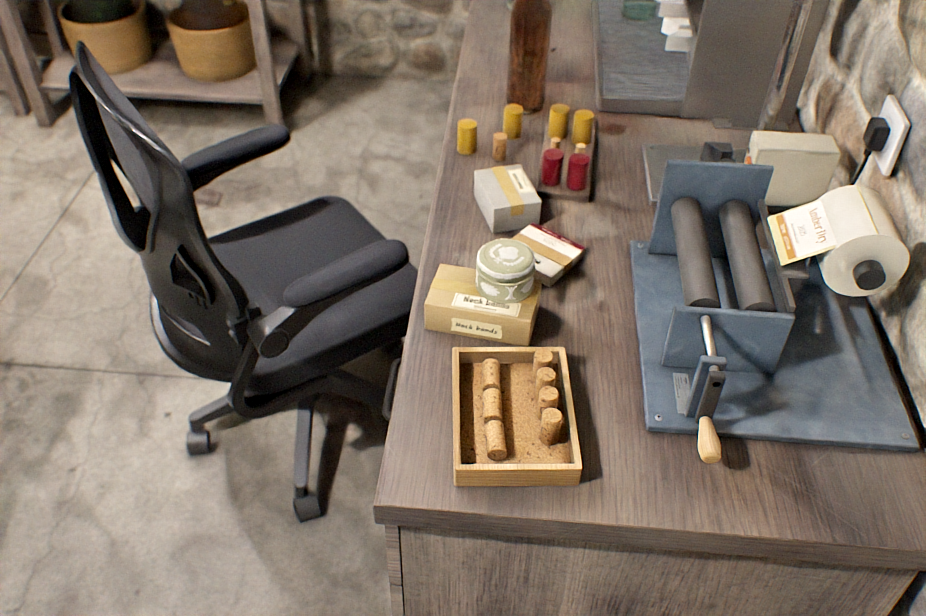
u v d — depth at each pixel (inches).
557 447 41.24
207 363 67.35
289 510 78.57
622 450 41.74
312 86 136.47
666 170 48.00
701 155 59.43
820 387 44.29
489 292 46.26
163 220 53.93
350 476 81.42
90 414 86.59
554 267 50.60
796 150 52.93
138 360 92.16
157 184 51.91
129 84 123.06
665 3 67.11
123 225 64.12
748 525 38.72
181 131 126.14
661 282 50.21
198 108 131.03
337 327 69.45
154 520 77.62
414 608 47.29
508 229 54.21
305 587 72.97
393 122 128.73
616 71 67.87
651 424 42.35
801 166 53.52
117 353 92.88
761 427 42.30
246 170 118.90
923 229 45.40
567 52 72.57
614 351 46.68
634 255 52.01
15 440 84.07
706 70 62.09
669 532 38.64
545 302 49.51
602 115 65.02
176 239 55.51
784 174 54.02
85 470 81.55
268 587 72.93
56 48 137.32
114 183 65.83
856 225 42.74
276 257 75.43
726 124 63.98
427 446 41.78
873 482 40.54
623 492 39.95
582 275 51.31
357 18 132.67
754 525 38.73
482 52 72.38
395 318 71.24
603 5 76.95
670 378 44.63
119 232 62.92
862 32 55.07
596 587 44.05
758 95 63.05
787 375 44.88
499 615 46.96
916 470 41.08
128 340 94.35
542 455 40.87
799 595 42.82
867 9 54.73
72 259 104.39
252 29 112.79
